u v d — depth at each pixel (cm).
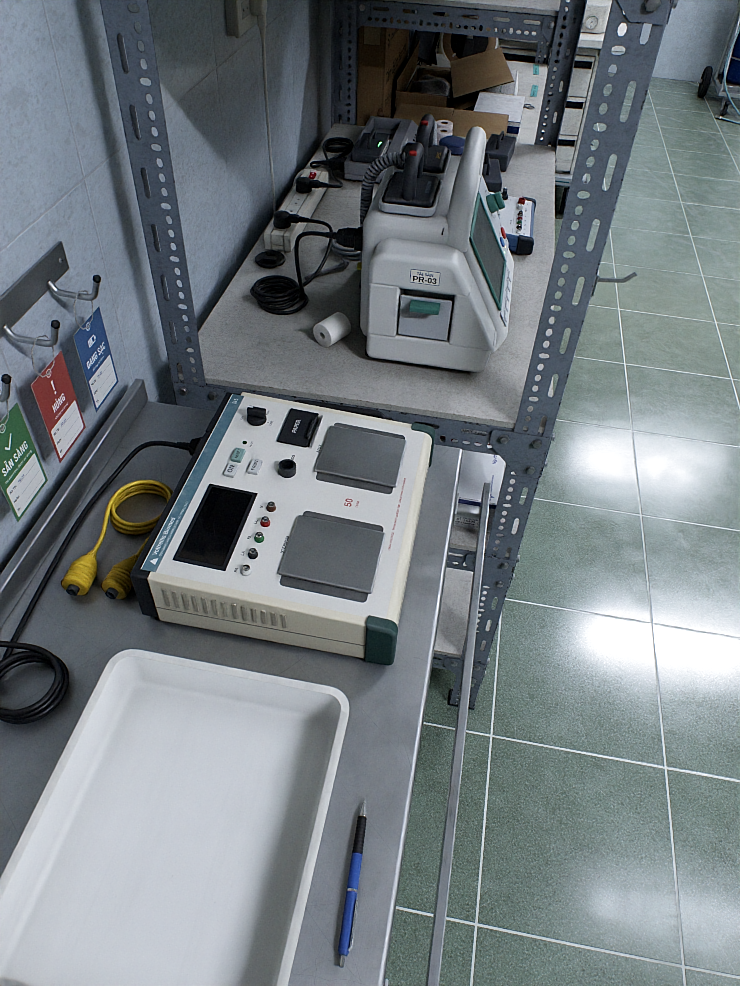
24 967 58.2
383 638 75.3
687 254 338.9
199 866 64.2
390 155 109.2
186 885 63.1
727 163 423.3
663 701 174.7
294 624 77.1
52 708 73.4
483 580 136.8
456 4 173.9
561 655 182.9
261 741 72.7
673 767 163.0
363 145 169.2
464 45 287.8
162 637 81.1
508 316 120.3
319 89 196.4
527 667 180.1
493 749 164.8
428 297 113.8
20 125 77.0
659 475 231.0
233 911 61.8
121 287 105.3
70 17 82.3
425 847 149.2
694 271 327.5
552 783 159.6
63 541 89.6
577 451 237.7
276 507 84.9
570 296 93.3
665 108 490.3
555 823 153.5
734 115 486.8
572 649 184.3
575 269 90.6
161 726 73.4
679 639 187.4
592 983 132.9
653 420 250.5
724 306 306.7
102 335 93.7
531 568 202.4
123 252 104.2
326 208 159.5
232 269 151.2
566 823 153.6
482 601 141.7
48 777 69.5
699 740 167.8
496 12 173.5
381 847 66.2
